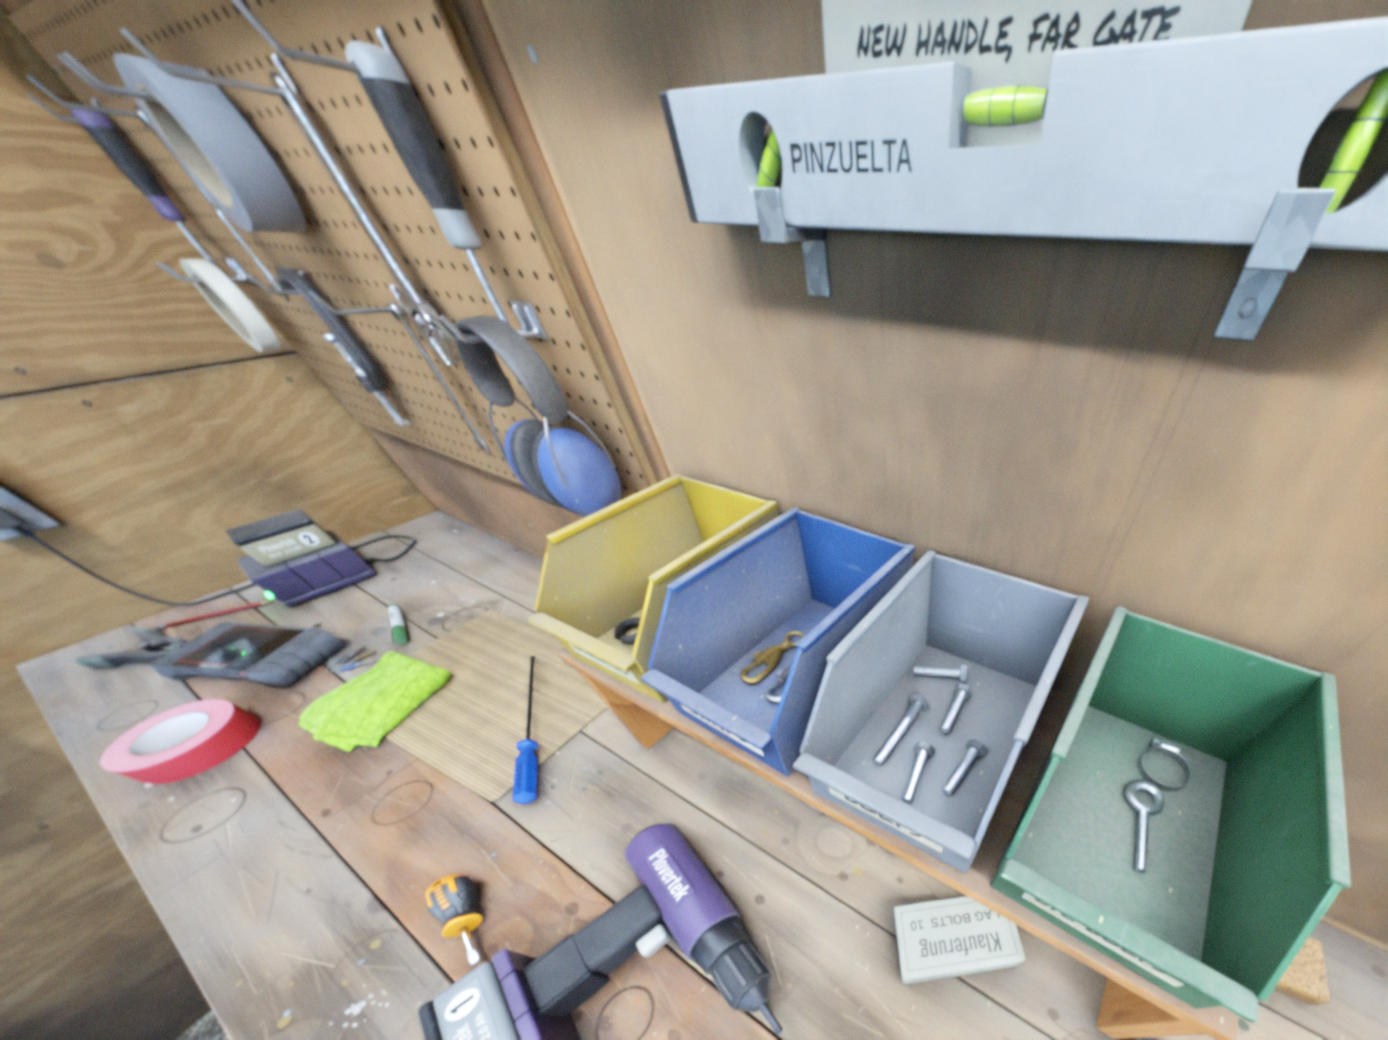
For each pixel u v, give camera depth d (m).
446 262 0.452
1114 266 0.230
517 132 0.343
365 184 0.435
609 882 0.516
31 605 0.761
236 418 0.859
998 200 0.213
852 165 0.232
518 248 0.393
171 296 0.762
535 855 0.536
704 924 0.431
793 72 0.242
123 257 0.717
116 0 0.436
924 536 0.408
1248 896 0.272
